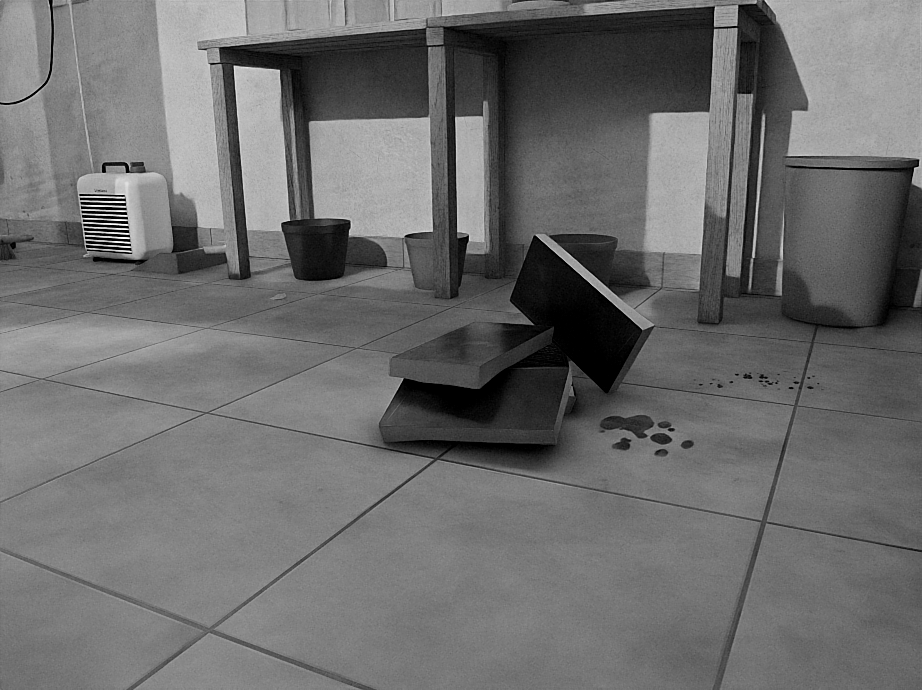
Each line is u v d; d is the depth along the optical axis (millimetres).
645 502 651
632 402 892
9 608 510
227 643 475
